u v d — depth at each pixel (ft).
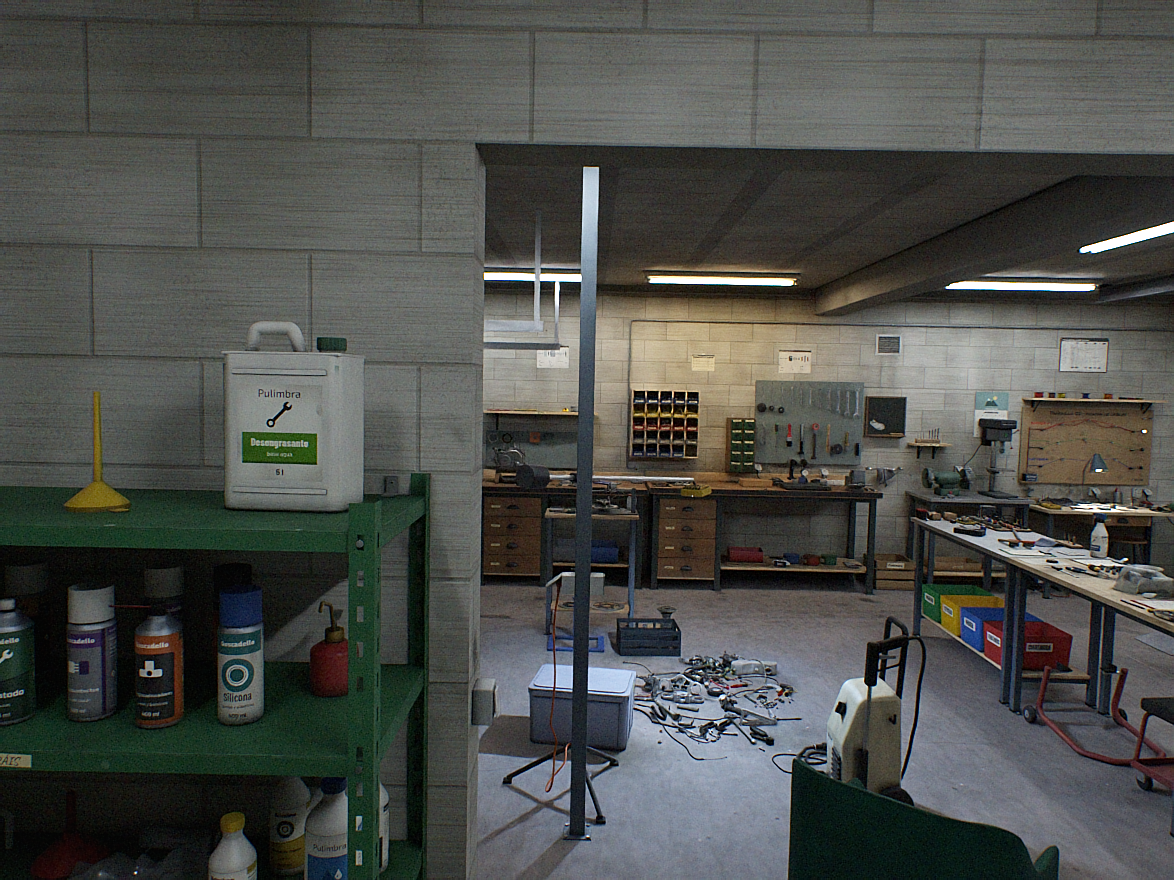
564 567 25.860
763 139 4.906
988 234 14.193
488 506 23.735
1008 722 14.777
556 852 10.359
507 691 15.717
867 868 6.609
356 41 4.891
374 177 4.942
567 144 4.919
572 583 10.493
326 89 4.911
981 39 4.856
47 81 4.923
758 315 25.279
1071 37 4.851
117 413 5.052
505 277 22.046
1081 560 15.058
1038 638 15.704
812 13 4.855
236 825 4.188
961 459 25.515
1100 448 25.374
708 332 25.328
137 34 4.900
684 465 25.609
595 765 12.740
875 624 20.769
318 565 5.103
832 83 4.881
